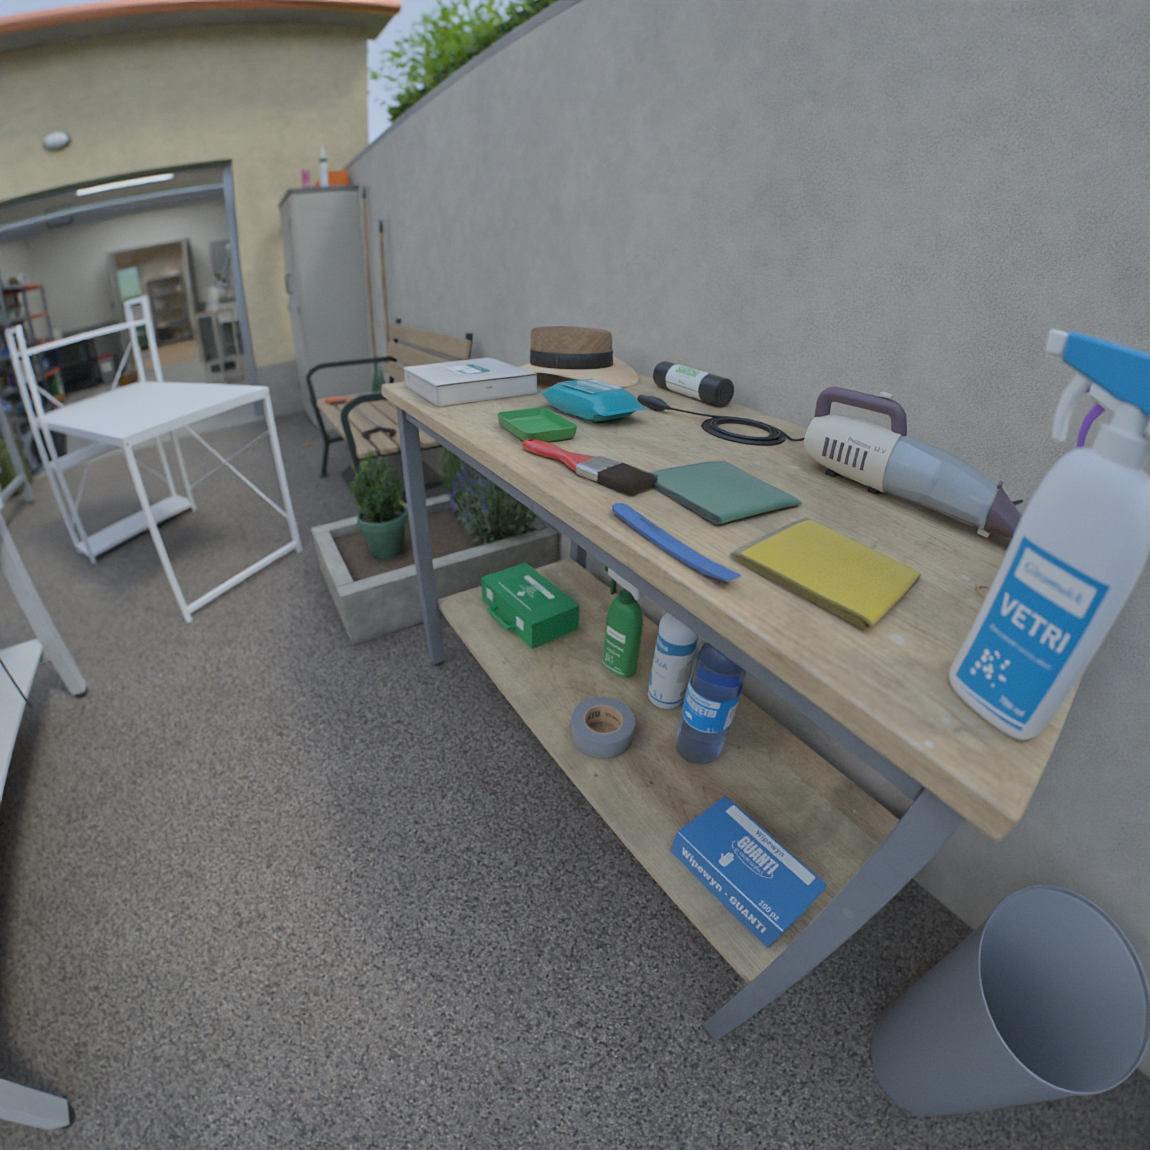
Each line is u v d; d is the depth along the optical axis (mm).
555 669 1264
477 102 1538
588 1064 688
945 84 500
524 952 871
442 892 974
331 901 931
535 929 913
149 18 1949
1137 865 515
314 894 940
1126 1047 325
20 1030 531
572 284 1442
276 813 1100
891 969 779
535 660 1290
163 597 1830
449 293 2167
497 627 1399
